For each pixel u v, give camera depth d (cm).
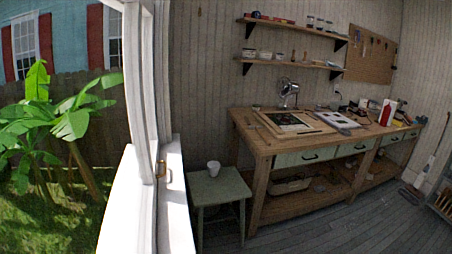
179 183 59.0
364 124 149.3
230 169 128.3
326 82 185.6
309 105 190.6
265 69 162.1
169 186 57.1
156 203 50.1
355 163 203.8
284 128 127.0
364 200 176.0
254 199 122.1
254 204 123.6
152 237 35.3
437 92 153.5
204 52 142.8
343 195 160.1
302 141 115.0
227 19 136.9
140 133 43.6
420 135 181.5
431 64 156.2
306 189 167.2
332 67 164.1
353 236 134.7
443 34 129.8
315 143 113.4
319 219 157.2
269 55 142.2
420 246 105.7
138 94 40.0
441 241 100.6
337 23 162.2
